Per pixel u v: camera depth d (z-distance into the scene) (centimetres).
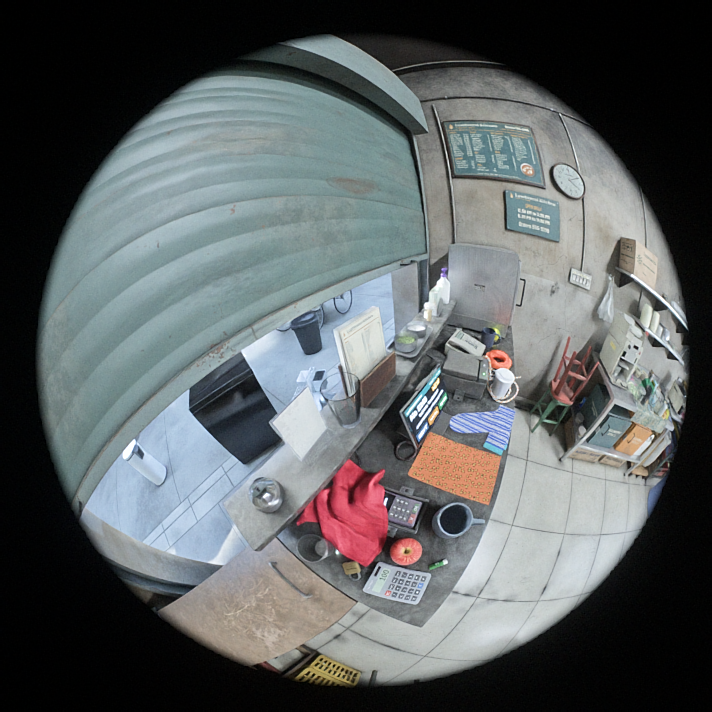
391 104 32.3
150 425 182.3
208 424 109.0
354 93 26.0
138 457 85.6
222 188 22.6
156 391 23.3
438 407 61.3
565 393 97.8
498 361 85.1
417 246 105.0
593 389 79.6
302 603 18.4
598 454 62.7
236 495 30.8
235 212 27.6
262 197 31.3
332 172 42.6
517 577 34.0
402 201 79.3
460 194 95.5
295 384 236.3
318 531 38.5
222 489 120.4
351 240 60.5
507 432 53.3
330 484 51.1
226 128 12.0
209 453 152.9
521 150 39.1
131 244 11.5
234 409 123.5
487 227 100.0
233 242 30.7
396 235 82.9
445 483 45.8
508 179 63.9
